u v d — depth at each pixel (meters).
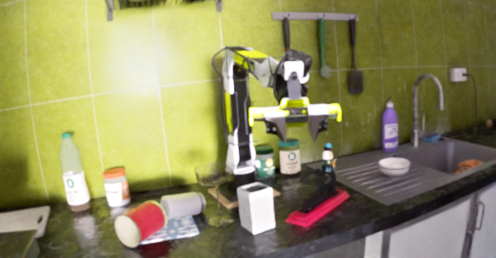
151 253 0.767
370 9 1.451
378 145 1.569
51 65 1.053
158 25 1.166
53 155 1.100
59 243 0.803
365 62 1.478
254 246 0.784
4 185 1.039
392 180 1.104
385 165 1.168
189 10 1.195
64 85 1.082
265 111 0.702
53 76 1.062
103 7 1.087
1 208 1.042
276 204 1.030
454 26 1.664
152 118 1.211
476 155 1.384
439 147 1.510
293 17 1.329
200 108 1.265
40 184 1.094
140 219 0.795
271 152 1.262
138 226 0.777
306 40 1.367
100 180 1.175
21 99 1.029
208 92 1.266
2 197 1.040
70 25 1.055
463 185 0.977
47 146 1.088
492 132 1.607
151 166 1.234
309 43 1.373
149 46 1.168
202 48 1.234
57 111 1.086
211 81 1.264
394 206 0.914
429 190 0.987
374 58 1.493
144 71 1.176
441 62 1.654
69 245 0.795
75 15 1.056
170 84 1.215
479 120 1.849
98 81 1.124
